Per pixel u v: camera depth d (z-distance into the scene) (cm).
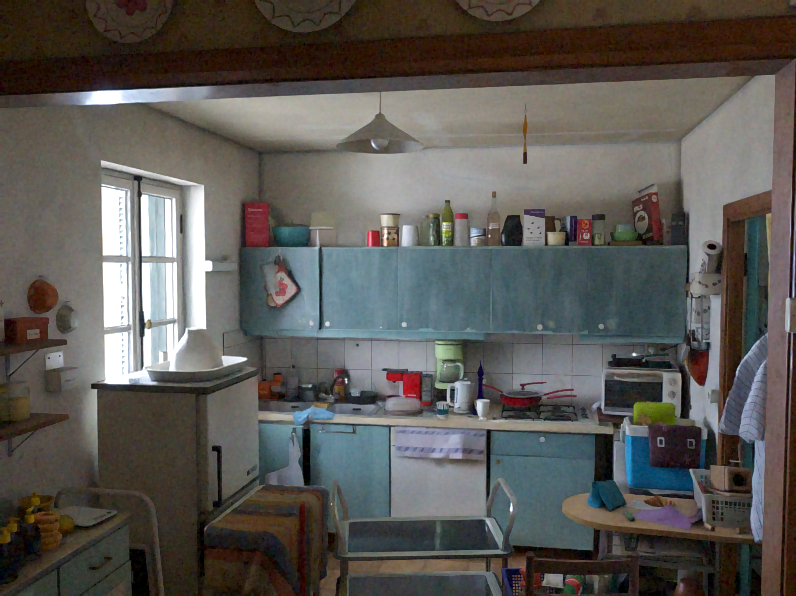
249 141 477.5
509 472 441.5
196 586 315.2
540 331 458.2
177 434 313.1
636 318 447.5
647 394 467.8
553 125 422.4
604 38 141.5
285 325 485.4
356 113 389.6
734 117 344.3
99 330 332.1
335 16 150.2
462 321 467.0
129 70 159.8
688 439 373.0
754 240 348.5
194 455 312.2
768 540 149.8
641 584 321.8
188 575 315.6
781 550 142.0
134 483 318.0
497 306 462.4
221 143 459.1
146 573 286.3
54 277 300.5
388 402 493.7
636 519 299.4
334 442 460.6
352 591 316.9
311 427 462.8
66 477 309.6
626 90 338.1
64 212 306.5
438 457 445.3
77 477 317.1
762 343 277.8
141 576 287.1
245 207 489.3
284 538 295.1
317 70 152.3
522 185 490.1
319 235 517.4
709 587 383.1
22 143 281.0
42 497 282.2
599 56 142.0
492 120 408.0
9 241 274.6
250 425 356.6
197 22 157.9
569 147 483.4
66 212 307.8
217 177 453.8
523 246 459.5
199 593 315.9
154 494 316.5
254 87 159.5
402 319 474.0
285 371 526.5
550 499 437.9
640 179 476.3
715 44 138.0
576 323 454.2
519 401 464.0
